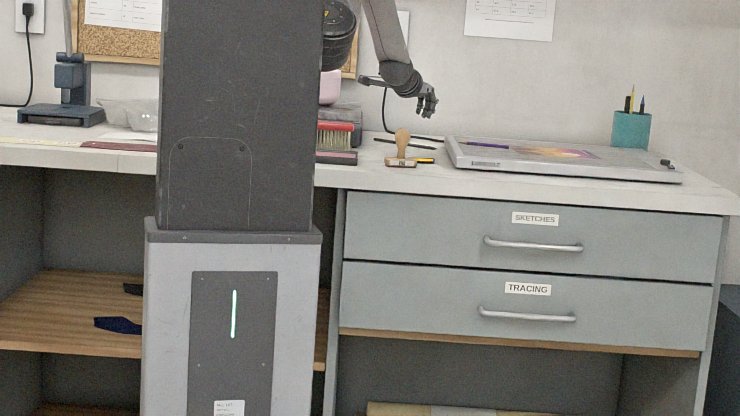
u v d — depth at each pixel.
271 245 1.615
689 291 2.115
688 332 2.131
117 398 2.791
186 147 1.568
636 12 2.636
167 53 1.534
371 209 2.083
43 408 2.748
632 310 2.122
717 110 2.683
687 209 2.073
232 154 1.587
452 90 2.673
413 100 2.678
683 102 2.679
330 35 1.746
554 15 2.637
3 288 2.420
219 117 1.571
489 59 2.658
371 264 2.104
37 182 2.623
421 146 2.434
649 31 2.645
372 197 2.078
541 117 2.686
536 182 2.076
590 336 2.133
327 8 1.769
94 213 2.696
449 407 2.661
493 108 2.682
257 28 1.558
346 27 1.758
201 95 1.558
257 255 1.613
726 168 2.711
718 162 2.708
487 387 2.785
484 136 2.695
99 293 2.533
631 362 2.689
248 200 1.607
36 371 2.724
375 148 2.379
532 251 2.099
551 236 2.093
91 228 2.703
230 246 1.600
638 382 2.612
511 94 2.675
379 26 2.115
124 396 2.790
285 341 1.652
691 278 2.110
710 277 2.109
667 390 2.372
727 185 2.719
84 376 2.779
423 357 2.770
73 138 2.209
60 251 2.715
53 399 2.792
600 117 2.686
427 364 2.773
